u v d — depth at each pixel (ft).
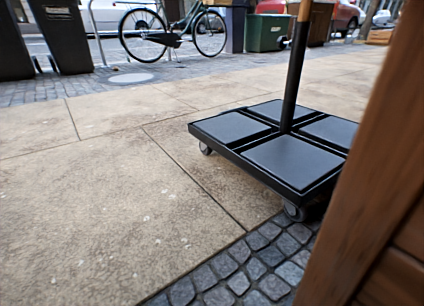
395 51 0.367
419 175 0.397
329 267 0.654
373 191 0.473
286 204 2.038
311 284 0.750
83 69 8.534
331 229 0.600
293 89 2.406
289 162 2.065
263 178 1.978
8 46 7.089
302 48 2.184
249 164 2.082
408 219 0.455
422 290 0.479
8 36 6.984
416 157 0.392
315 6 14.657
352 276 0.596
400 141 0.403
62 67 8.104
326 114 3.183
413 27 0.341
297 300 0.854
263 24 12.820
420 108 0.365
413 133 0.384
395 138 0.408
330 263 0.645
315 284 0.733
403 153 0.405
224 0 10.688
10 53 7.190
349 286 0.616
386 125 0.412
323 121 2.907
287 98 2.480
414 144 0.388
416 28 0.339
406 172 0.412
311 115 3.221
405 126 0.390
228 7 12.353
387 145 0.422
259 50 13.625
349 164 0.496
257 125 2.817
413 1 0.332
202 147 3.073
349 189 0.517
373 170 0.458
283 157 2.143
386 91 0.395
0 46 6.988
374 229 0.500
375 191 0.469
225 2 10.762
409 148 0.395
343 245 0.585
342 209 0.551
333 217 0.581
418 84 0.358
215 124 2.859
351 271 0.593
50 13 7.268
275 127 2.865
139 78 7.697
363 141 0.455
